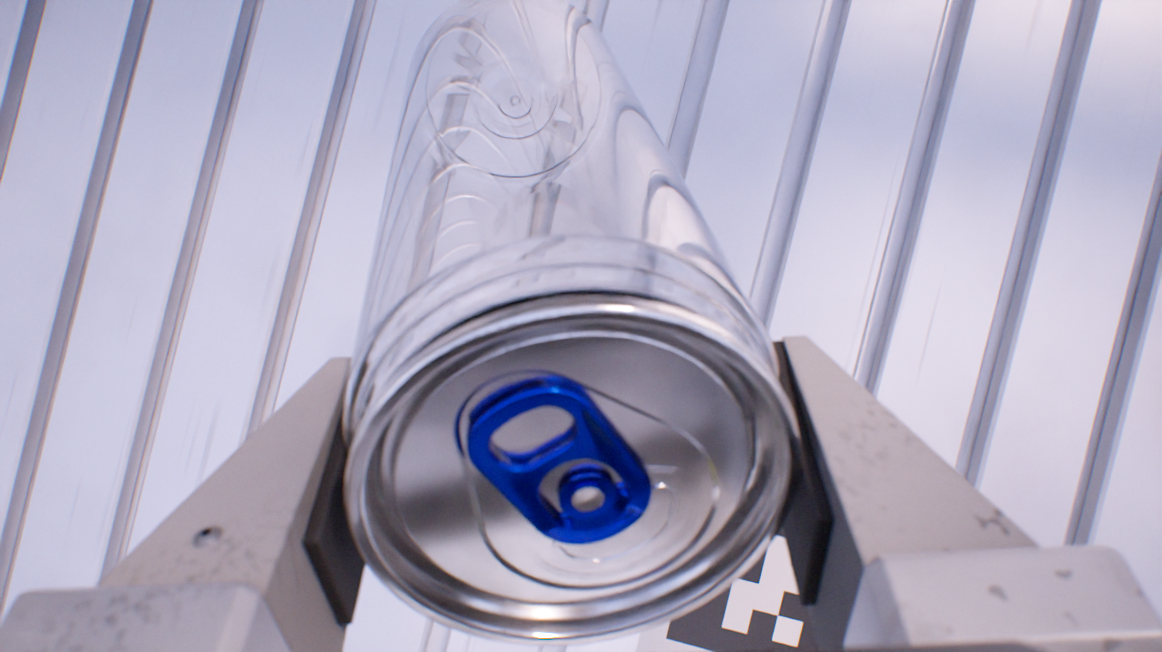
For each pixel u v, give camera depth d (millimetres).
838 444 101
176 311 350
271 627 86
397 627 333
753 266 325
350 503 96
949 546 87
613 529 107
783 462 101
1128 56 317
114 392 342
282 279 338
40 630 80
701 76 339
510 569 110
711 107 327
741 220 326
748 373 93
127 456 342
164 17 342
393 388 88
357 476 94
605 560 111
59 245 344
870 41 323
